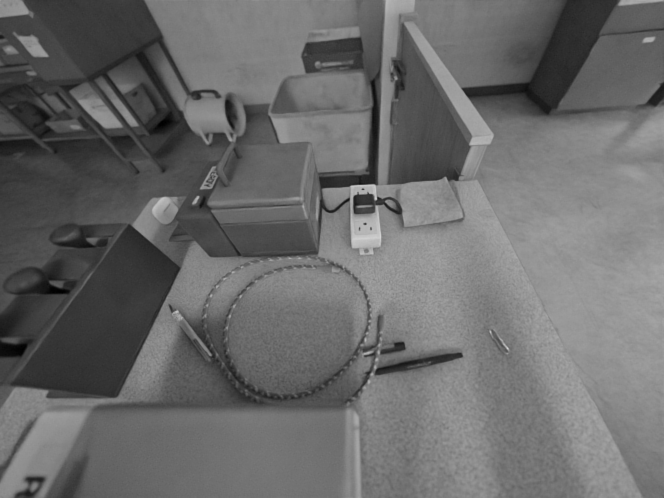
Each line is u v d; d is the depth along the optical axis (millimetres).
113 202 2019
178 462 149
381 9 1112
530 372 302
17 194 2198
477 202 486
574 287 1277
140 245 362
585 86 2077
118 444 157
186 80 2583
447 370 311
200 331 367
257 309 382
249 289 405
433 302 367
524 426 271
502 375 303
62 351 264
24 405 323
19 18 1381
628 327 1139
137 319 353
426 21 2197
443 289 379
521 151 2020
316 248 420
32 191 2209
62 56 1521
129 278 343
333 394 304
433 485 249
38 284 275
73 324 275
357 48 1996
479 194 500
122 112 2391
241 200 334
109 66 1771
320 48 1999
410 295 377
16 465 174
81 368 280
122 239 335
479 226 449
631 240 1423
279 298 391
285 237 394
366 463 263
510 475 249
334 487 137
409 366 308
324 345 341
